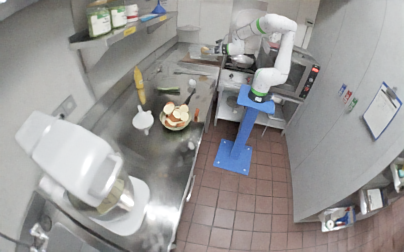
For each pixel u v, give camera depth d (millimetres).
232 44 1212
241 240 1135
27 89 348
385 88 450
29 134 239
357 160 678
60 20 403
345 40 850
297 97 1596
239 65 1510
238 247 1085
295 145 1725
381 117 490
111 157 288
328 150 1059
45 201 434
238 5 1515
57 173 198
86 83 731
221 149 1863
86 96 755
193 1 1583
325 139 1137
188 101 1055
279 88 1582
